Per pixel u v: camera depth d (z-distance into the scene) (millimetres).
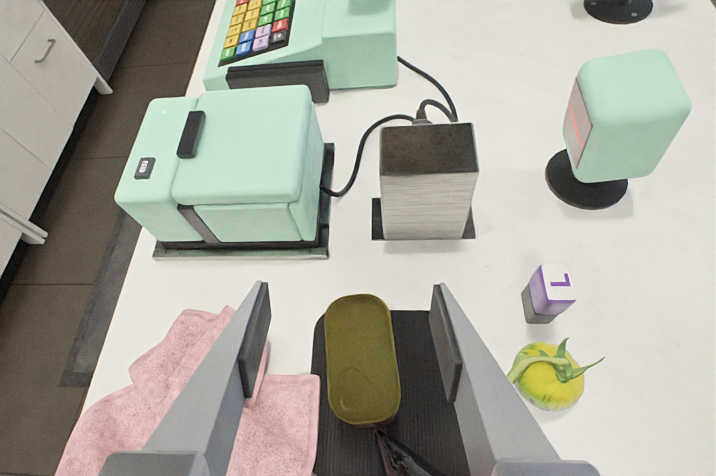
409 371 401
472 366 99
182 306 472
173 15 2319
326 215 493
